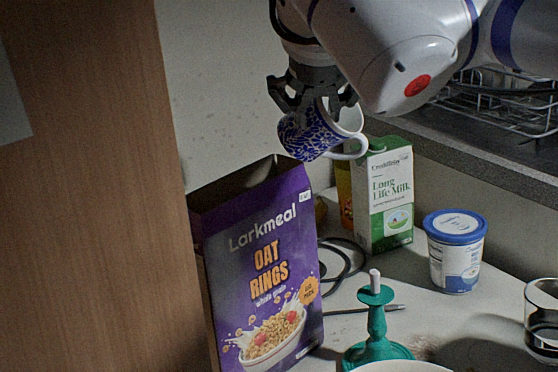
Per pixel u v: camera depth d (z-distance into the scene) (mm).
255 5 1351
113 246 634
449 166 1299
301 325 1044
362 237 1310
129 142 611
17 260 590
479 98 1349
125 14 575
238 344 958
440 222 1168
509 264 1251
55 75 560
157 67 603
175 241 667
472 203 1280
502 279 1208
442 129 1347
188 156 1374
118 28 575
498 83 1426
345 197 1363
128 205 629
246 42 1365
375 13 702
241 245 915
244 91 1396
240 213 904
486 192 1243
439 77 726
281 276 985
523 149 1256
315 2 743
